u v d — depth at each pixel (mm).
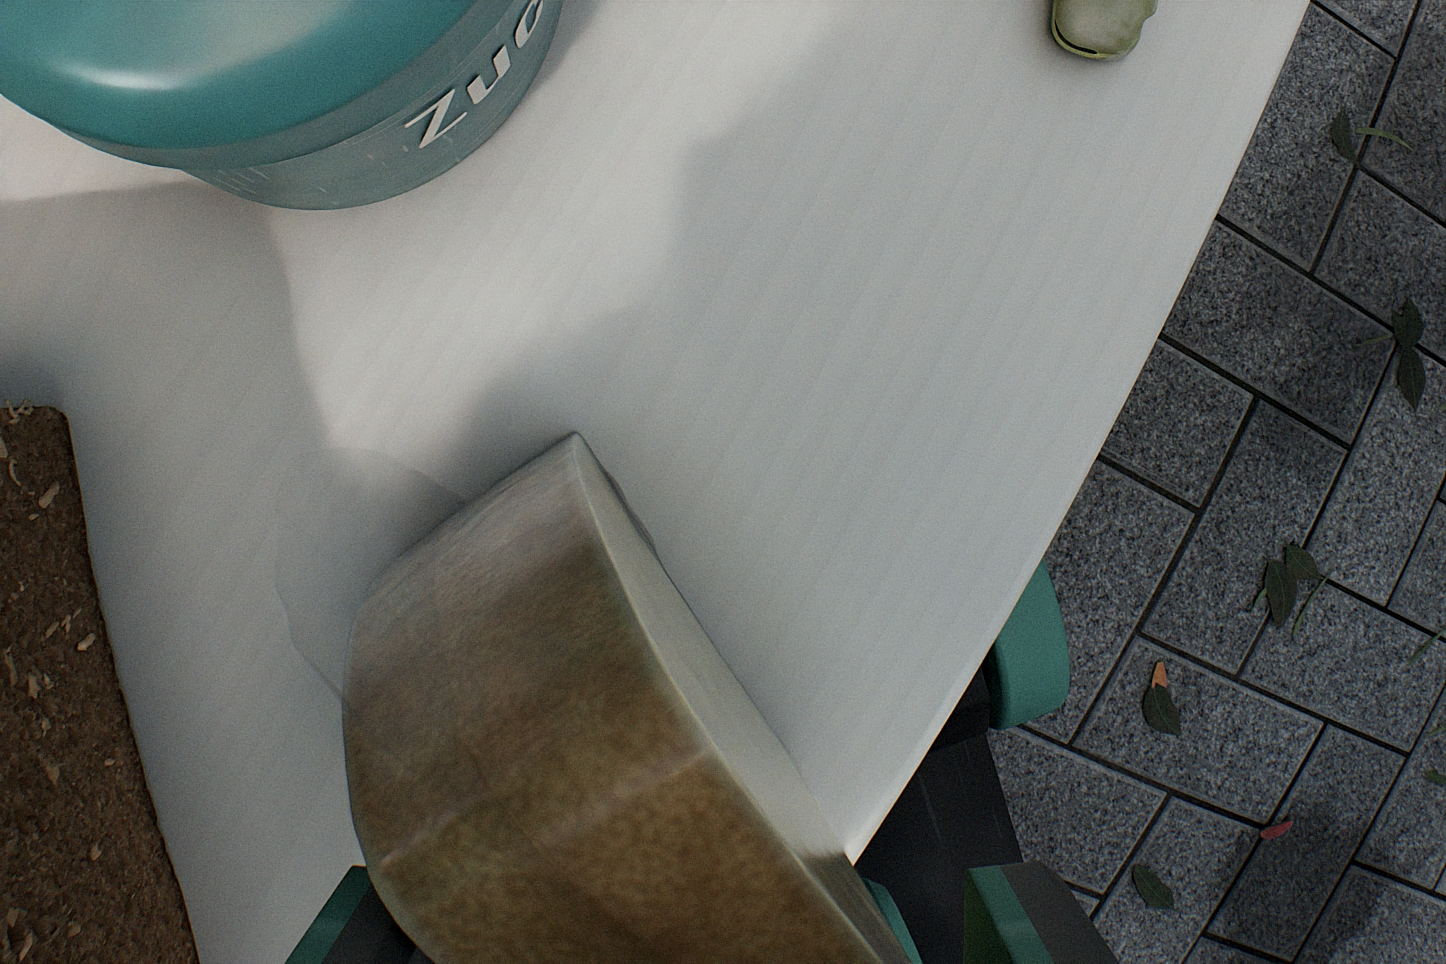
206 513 189
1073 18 224
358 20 128
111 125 124
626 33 221
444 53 140
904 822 715
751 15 225
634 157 216
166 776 174
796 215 217
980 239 221
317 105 129
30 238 195
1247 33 239
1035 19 233
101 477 187
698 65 222
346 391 198
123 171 201
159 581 184
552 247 210
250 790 176
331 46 127
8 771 130
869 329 214
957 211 222
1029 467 212
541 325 206
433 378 201
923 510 208
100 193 200
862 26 228
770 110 221
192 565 186
